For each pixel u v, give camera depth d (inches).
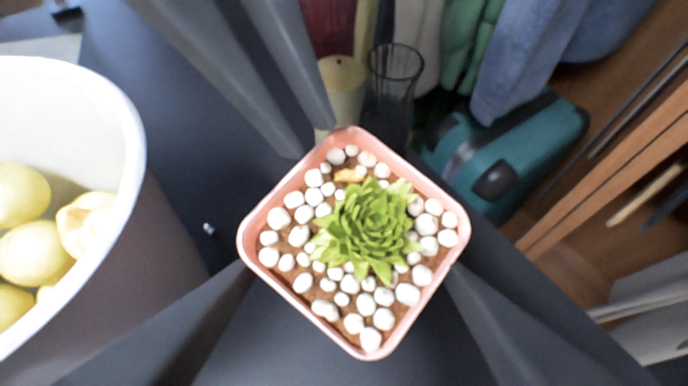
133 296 10.43
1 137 13.16
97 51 27.82
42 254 12.91
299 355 16.34
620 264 43.28
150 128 23.62
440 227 6.42
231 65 3.83
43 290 14.11
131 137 9.78
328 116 4.88
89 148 14.34
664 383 29.54
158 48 28.23
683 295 23.79
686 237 35.48
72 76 11.21
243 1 4.26
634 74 32.36
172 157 22.36
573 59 27.13
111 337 10.34
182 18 3.42
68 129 13.52
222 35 3.71
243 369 15.97
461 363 16.35
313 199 6.25
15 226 13.23
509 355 3.66
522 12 17.66
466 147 29.75
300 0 32.61
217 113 24.54
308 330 16.95
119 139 13.11
